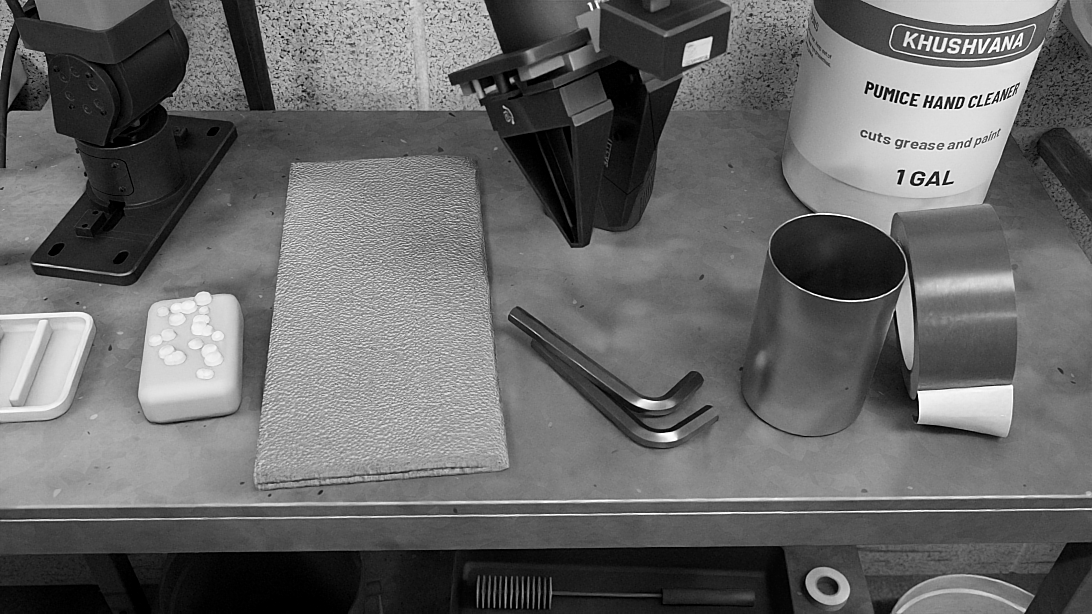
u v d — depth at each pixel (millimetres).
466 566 1180
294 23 924
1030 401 640
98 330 674
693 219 767
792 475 596
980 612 1306
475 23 928
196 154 801
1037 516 599
